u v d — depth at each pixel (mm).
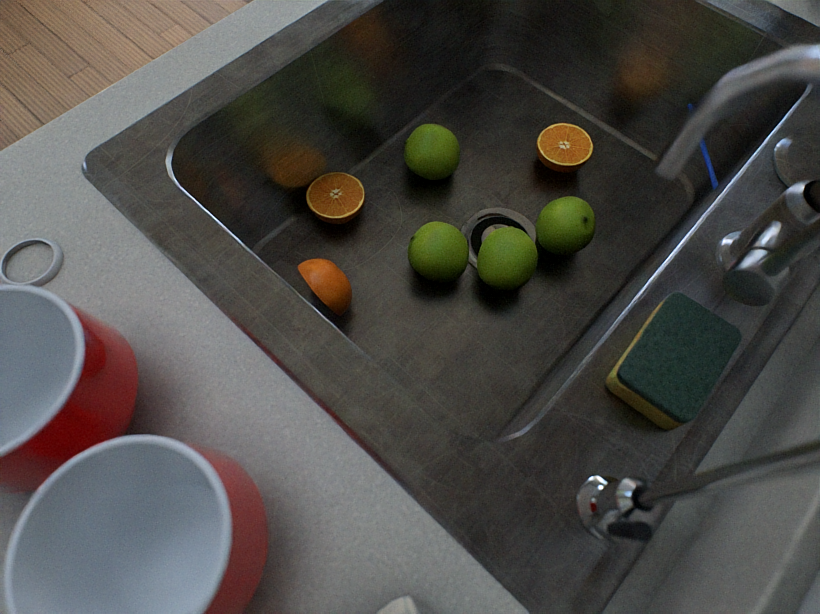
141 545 309
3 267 402
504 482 342
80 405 275
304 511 334
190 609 289
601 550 326
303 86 541
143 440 257
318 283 544
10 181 440
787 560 237
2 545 322
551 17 689
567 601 313
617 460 350
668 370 348
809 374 356
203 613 228
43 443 265
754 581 243
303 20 529
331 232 652
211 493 315
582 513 329
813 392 331
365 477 344
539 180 694
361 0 547
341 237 649
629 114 701
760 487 302
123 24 1865
